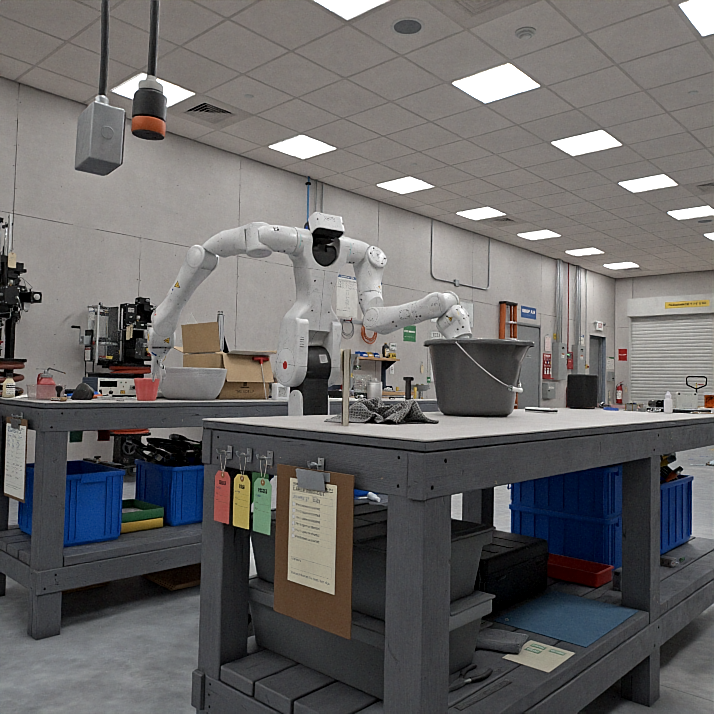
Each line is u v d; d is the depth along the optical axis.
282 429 1.488
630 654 1.929
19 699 2.011
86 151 1.252
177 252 7.056
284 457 1.484
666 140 6.917
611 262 13.730
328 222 2.406
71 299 6.219
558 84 5.689
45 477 2.489
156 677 2.179
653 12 4.569
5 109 5.811
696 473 7.790
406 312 2.345
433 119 6.504
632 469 2.118
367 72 5.549
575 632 1.869
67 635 2.514
